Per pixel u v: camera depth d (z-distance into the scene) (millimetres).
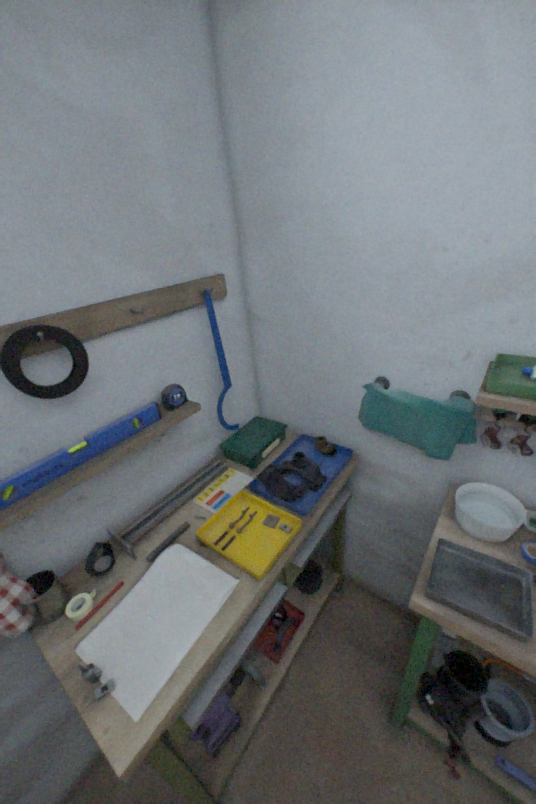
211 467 1144
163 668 643
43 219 648
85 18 624
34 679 880
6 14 540
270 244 1016
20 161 599
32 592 732
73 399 781
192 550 873
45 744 960
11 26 548
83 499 865
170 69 773
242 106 871
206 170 919
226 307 1114
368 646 1375
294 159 856
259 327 1205
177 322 967
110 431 788
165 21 738
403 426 925
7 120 572
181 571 801
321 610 1383
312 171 843
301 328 1095
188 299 955
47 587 784
